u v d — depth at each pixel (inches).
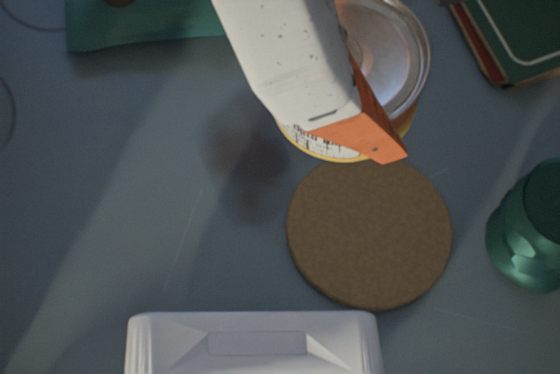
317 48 14.22
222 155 28.31
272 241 27.64
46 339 26.08
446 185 28.74
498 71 29.78
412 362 26.88
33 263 26.73
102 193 27.60
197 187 27.94
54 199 27.40
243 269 27.29
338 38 14.90
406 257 27.59
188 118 28.62
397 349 26.97
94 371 25.93
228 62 29.34
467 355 27.10
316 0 14.34
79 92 28.54
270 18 14.12
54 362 25.90
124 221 27.39
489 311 27.59
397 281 27.33
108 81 28.75
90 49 28.47
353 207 27.93
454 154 29.09
